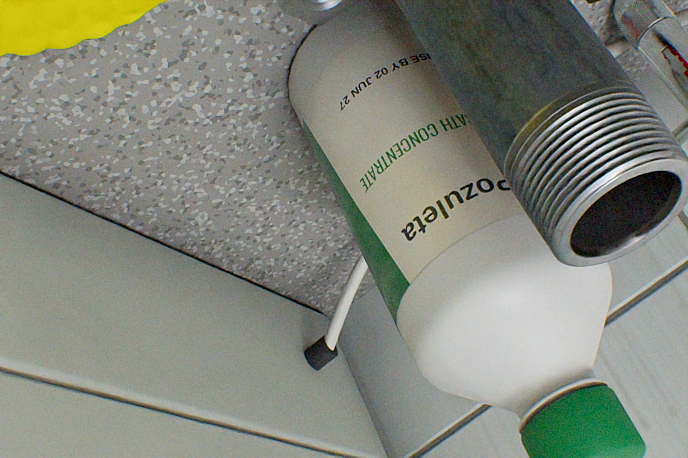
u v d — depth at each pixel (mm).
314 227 472
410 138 331
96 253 384
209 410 380
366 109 345
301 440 425
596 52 259
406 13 303
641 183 265
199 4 347
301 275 498
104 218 412
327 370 487
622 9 423
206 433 369
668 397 426
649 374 434
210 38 361
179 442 351
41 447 294
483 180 316
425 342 311
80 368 332
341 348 533
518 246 301
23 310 327
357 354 526
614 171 235
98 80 356
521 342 299
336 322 476
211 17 354
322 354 472
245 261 472
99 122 371
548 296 299
